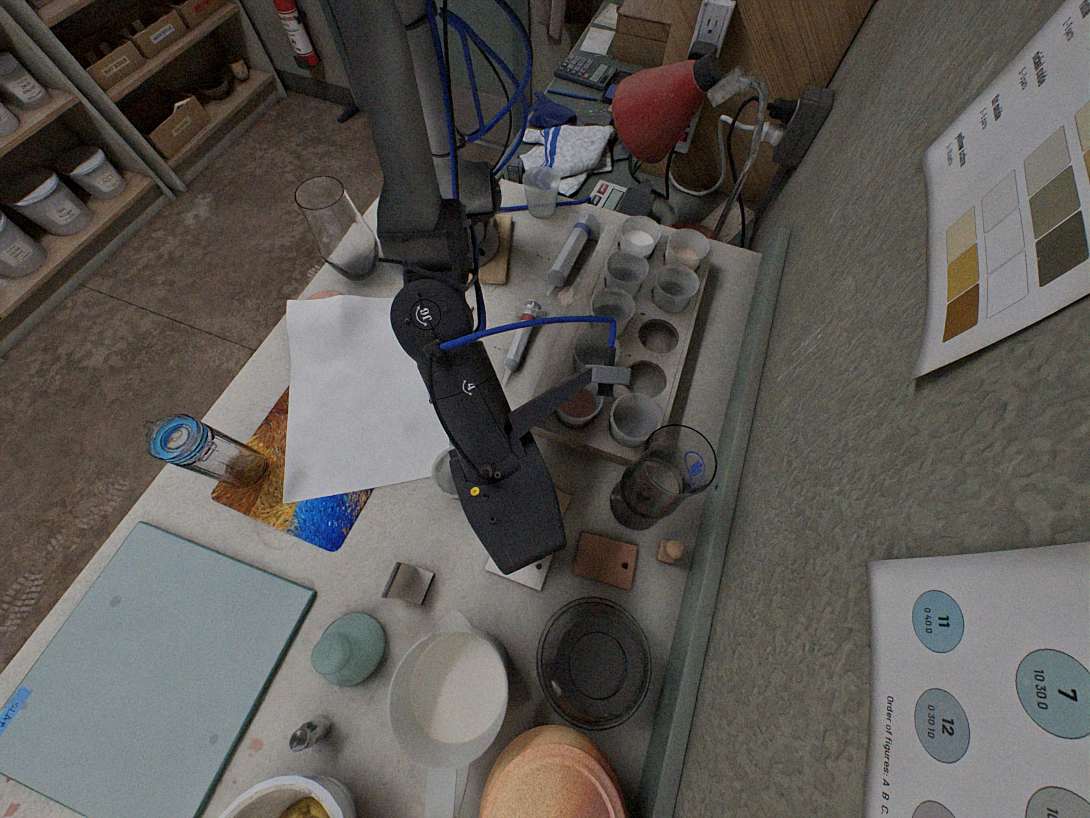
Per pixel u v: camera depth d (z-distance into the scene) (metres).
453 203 0.360
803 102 0.677
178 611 0.471
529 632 0.477
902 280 0.313
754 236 0.932
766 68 0.758
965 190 0.276
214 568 0.490
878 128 0.459
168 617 0.468
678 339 0.605
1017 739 0.147
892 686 0.201
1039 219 0.212
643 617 0.485
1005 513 0.178
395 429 0.568
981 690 0.163
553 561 0.508
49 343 1.645
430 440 0.565
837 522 0.288
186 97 1.948
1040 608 0.152
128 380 1.587
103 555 0.500
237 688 0.443
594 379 0.381
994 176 0.254
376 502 0.532
